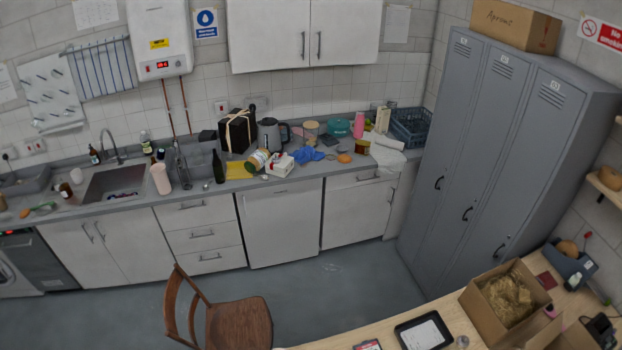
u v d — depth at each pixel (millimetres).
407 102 2439
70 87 1522
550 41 1076
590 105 769
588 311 967
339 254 2428
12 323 1537
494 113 1239
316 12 1523
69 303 1820
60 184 1640
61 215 1418
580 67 1048
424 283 2063
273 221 1987
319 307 2038
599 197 1057
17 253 1458
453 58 1426
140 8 1257
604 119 871
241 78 1923
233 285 2157
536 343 748
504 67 1113
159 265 1931
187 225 1792
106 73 1505
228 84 1920
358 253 2437
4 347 1360
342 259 2387
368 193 2098
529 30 1000
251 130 1985
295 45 1610
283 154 1955
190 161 1871
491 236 1369
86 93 1531
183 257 1950
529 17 976
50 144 1682
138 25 1306
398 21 1978
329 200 2023
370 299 2089
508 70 1097
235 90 1961
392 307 2029
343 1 1520
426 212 1945
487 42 1170
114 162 1887
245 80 1940
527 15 982
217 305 1558
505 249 1276
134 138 1915
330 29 1606
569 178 1035
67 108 1589
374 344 971
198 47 1713
